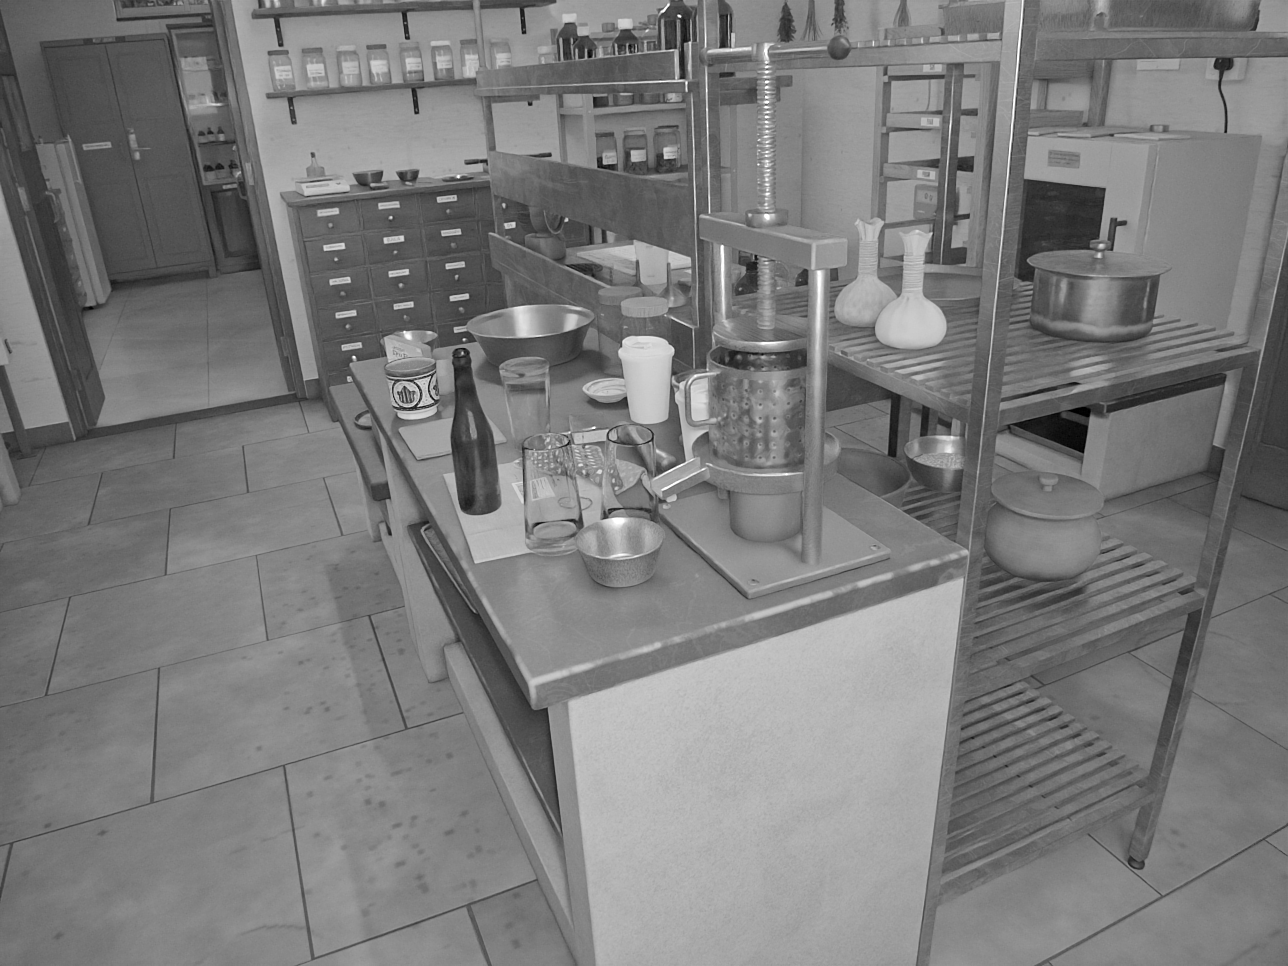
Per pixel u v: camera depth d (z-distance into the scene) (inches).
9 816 75.65
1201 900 62.30
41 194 160.56
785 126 196.49
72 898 67.41
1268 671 85.13
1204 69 114.51
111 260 287.96
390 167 167.21
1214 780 72.75
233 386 187.04
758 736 43.07
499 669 62.47
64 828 74.26
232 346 217.33
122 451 155.63
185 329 236.52
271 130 156.96
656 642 38.48
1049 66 124.67
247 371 196.74
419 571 85.88
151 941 63.68
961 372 46.74
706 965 47.88
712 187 61.04
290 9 144.12
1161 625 93.24
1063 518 54.03
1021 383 44.55
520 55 169.31
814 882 49.05
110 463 150.70
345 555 116.65
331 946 63.00
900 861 51.66
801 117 197.25
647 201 72.16
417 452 58.72
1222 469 52.80
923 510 67.61
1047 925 61.54
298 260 159.37
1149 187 103.32
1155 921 61.06
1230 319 119.05
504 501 51.55
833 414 154.33
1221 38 39.81
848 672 44.03
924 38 40.29
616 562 41.51
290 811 75.38
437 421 63.83
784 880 47.91
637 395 61.28
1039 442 132.04
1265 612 94.12
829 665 43.30
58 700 90.67
